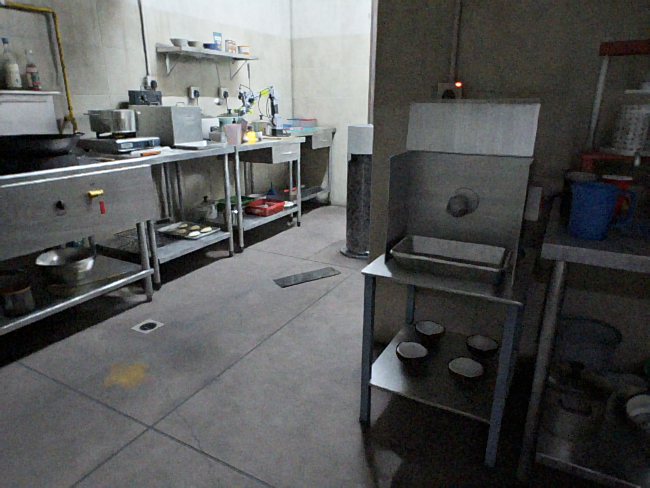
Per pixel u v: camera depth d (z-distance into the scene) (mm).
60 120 2737
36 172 1877
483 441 1535
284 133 4036
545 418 1341
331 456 1469
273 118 3708
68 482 1366
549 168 1602
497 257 1485
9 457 1461
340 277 2957
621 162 1493
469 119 1393
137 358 2023
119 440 1535
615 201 1065
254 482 1368
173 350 2089
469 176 1484
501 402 1333
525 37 1528
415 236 1609
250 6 4096
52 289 2119
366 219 3246
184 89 3555
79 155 2568
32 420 1630
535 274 1725
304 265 3171
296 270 3077
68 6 2675
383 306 2099
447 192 1534
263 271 3057
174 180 3609
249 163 4425
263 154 3585
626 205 1400
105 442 1526
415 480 1377
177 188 3650
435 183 1546
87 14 2783
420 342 1814
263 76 4410
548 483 1367
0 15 2376
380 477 1387
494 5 1547
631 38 1392
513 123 1335
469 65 1637
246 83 4202
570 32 1463
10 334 2227
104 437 1549
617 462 1229
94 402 1728
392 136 1852
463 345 1793
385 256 1495
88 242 3026
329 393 1785
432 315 1988
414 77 1744
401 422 1625
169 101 3443
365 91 4486
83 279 2396
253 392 1790
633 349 1630
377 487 1351
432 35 1670
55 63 2659
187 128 3021
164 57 3340
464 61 1641
